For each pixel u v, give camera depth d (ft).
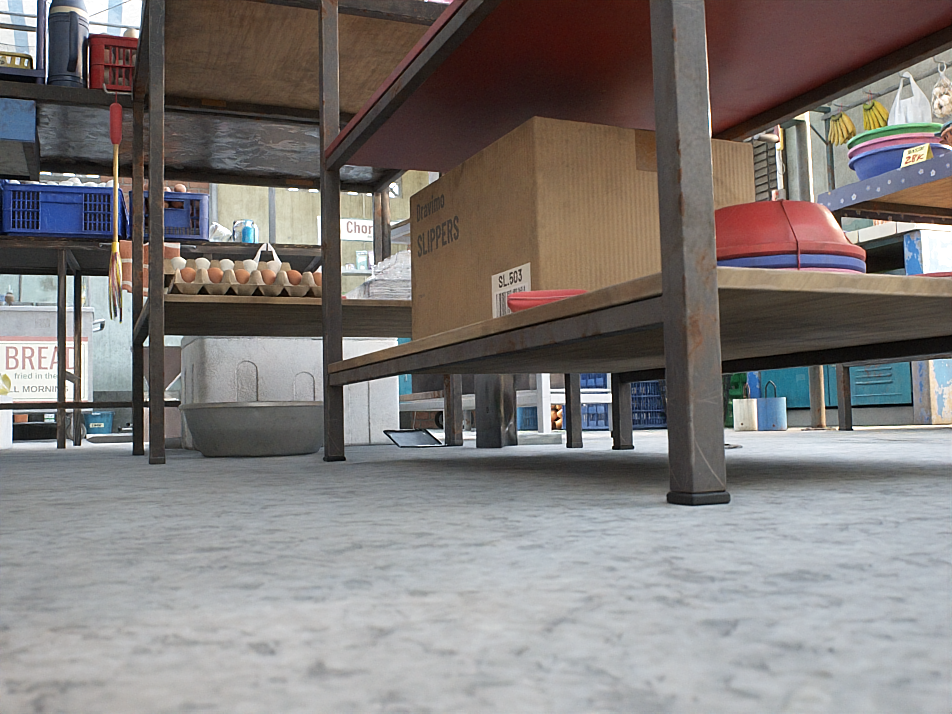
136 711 0.645
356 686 0.697
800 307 2.503
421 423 31.515
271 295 5.790
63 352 11.358
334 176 5.211
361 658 0.781
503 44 3.674
